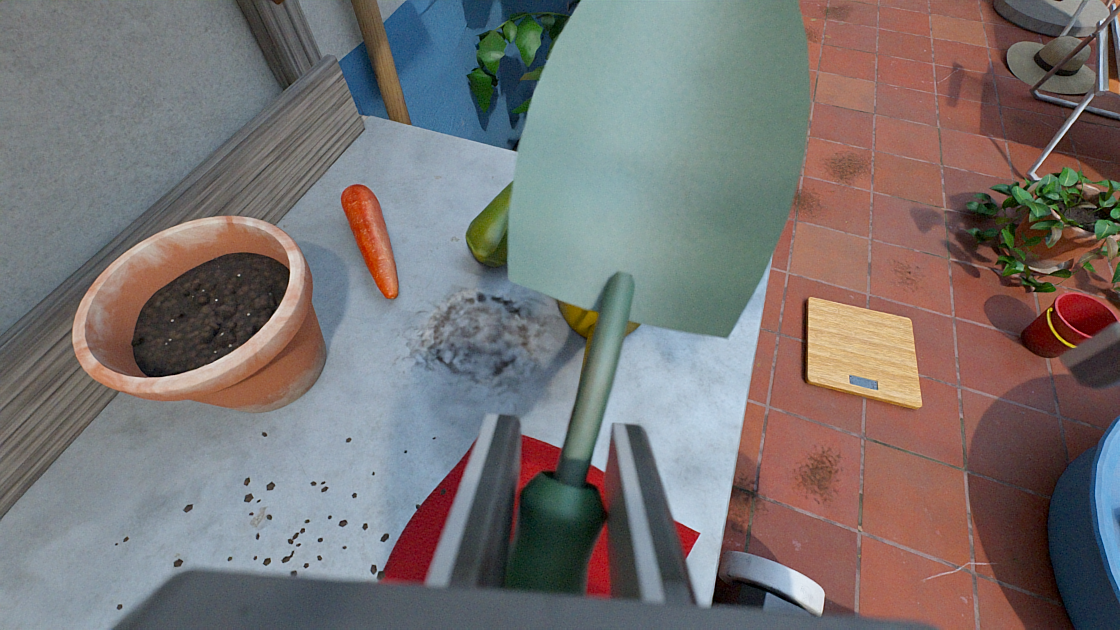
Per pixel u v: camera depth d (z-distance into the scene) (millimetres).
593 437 113
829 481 1196
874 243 1615
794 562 1099
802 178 1787
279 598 53
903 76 2141
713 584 356
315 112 552
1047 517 1150
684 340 467
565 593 106
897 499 1173
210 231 391
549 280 132
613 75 141
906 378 1320
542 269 131
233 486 393
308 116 544
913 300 1490
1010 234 1442
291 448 410
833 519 1148
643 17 144
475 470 95
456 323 477
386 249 493
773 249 121
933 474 1205
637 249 138
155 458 405
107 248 399
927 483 1193
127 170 436
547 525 106
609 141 140
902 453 1234
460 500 86
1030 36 2322
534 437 415
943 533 1132
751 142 133
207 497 388
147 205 461
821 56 2229
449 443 412
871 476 1202
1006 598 1060
